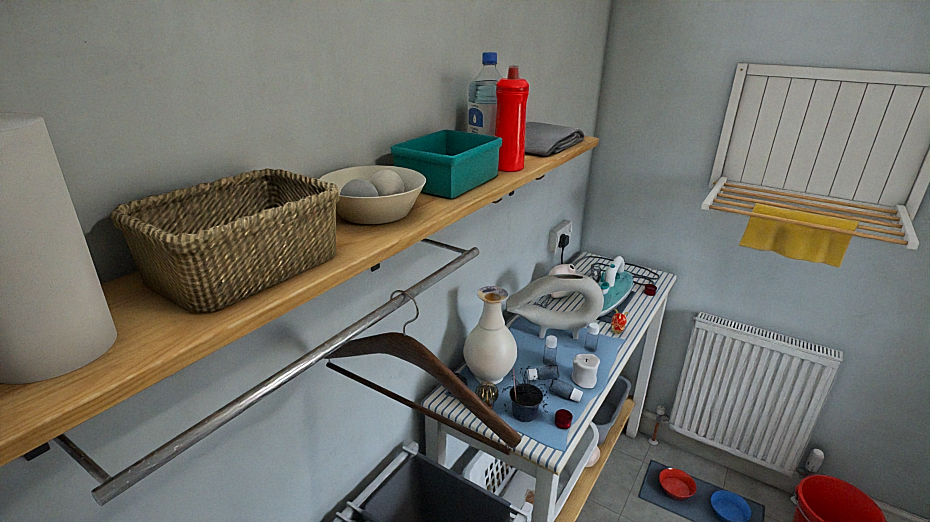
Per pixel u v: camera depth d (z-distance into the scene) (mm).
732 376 2080
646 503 2143
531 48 1467
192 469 852
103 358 517
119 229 660
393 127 1055
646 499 2156
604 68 1994
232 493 940
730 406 2131
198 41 683
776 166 1792
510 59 1383
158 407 771
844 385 1940
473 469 1722
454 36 1149
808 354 1882
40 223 446
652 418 2446
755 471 2253
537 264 1944
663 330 2266
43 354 477
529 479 1957
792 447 2046
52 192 455
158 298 625
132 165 654
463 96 1240
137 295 631
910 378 1812
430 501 1401
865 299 1799
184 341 546
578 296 1934
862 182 1675
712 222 1985
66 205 473
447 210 918
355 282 1079
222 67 720
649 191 2074
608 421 2261
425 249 1271
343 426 1173
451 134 1136
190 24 669
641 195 2098
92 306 507
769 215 1581
